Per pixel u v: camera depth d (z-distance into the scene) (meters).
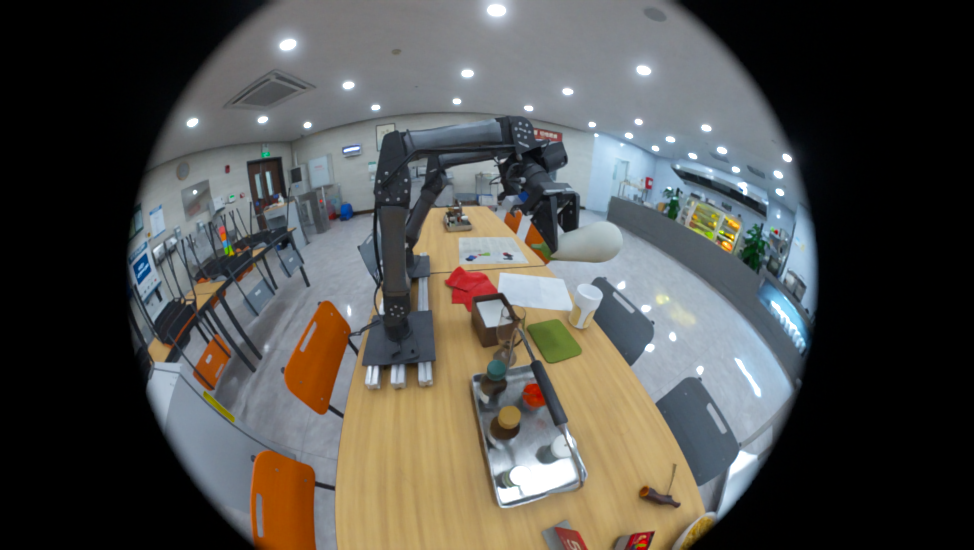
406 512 0.189
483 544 0.141
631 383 0.399
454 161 0.597
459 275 0.795
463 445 0.318
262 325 1.414
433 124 4.209
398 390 0.418
